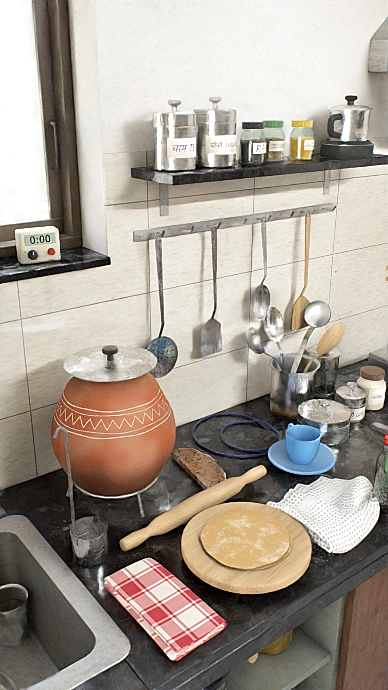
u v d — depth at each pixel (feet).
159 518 3.933
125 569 3.580
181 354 5.025
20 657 3.876
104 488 3.938
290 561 3.562
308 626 4.346
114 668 3.039
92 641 3.267
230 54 4.502
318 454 4.761
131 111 4.169
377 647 4.403
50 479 4.514
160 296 4.573
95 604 3.409
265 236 5.047
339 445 4.961
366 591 4.060
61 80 4.177
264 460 4.756
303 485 4.431
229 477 4.545
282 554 3.580
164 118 3.943
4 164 4.247
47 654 3.885
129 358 4.011
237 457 4.782
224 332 5.238
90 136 4.195
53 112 4.313
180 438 5.052
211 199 4.751
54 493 4.357
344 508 4.058
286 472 4.607
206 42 4.356
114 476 3.853
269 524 3.825
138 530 3.872
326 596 3.622
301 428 4.742
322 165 4.662
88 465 3.824
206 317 5.069
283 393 5.268
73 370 3.859
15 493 4.355
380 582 4.141
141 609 3.304
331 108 4.960
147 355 4.079
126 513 4.154
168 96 4.302
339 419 4.901
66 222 4.576
